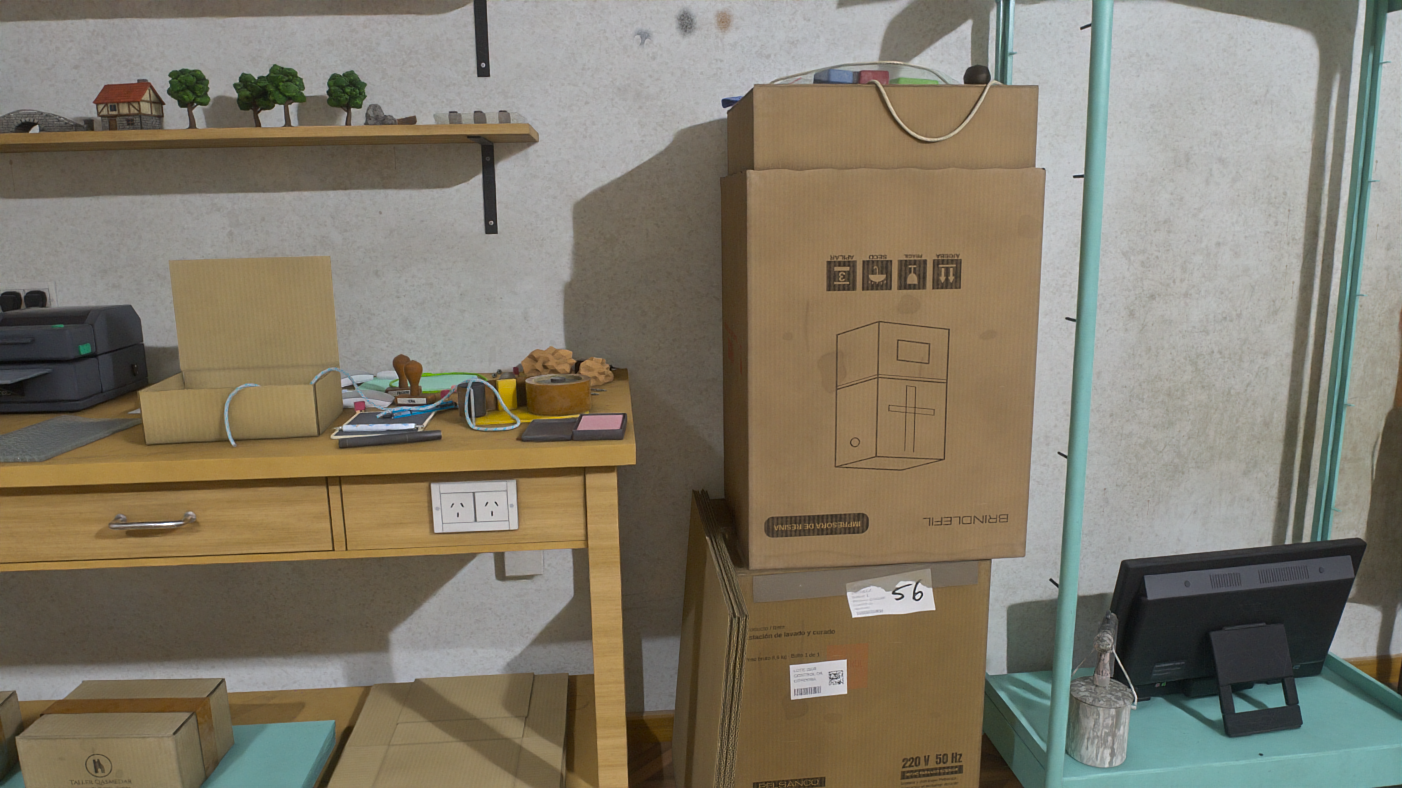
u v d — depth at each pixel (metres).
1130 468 2.118
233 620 1.974
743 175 1.492
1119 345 2.058
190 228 1.815
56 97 1.744
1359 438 2.166
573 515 1.369
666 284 1.932
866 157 1.491
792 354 1.530
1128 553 2.159
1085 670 2.129
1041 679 2.093
